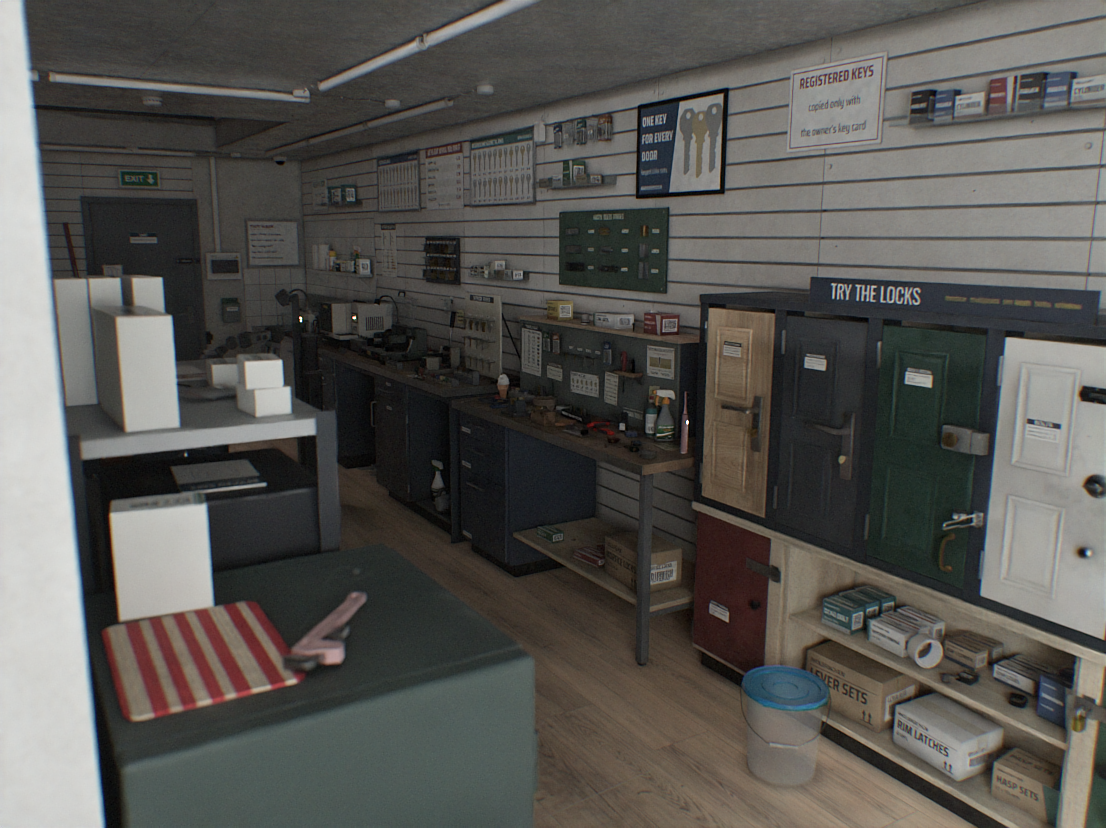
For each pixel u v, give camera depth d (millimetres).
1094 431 2259
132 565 1338
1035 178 2713
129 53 3653
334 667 1206
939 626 3021
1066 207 2644
